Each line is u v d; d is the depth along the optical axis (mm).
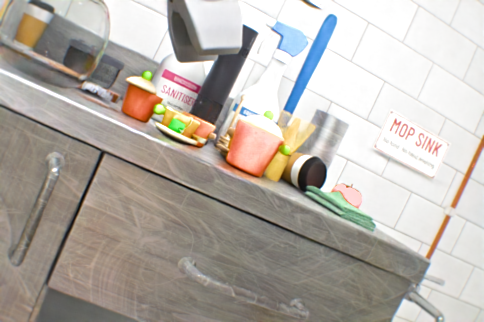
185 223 885
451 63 1553
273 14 1403
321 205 1061
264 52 1415
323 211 959
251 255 921
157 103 996
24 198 817
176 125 929
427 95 1550
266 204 899
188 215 884
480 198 1657
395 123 1530
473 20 1548
